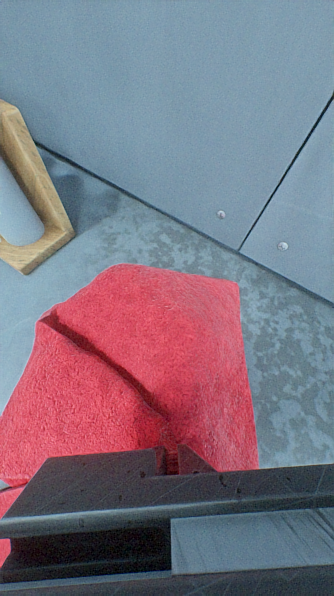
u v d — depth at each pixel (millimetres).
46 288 193
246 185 153
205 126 140
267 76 107
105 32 133
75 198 250
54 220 201
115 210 246
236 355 168
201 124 140
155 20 115
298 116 111
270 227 167
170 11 110
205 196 180
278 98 110
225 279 214
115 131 183
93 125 192
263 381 171
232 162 147
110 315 158
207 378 137
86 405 116
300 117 111
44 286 194
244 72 110
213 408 131
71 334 159
